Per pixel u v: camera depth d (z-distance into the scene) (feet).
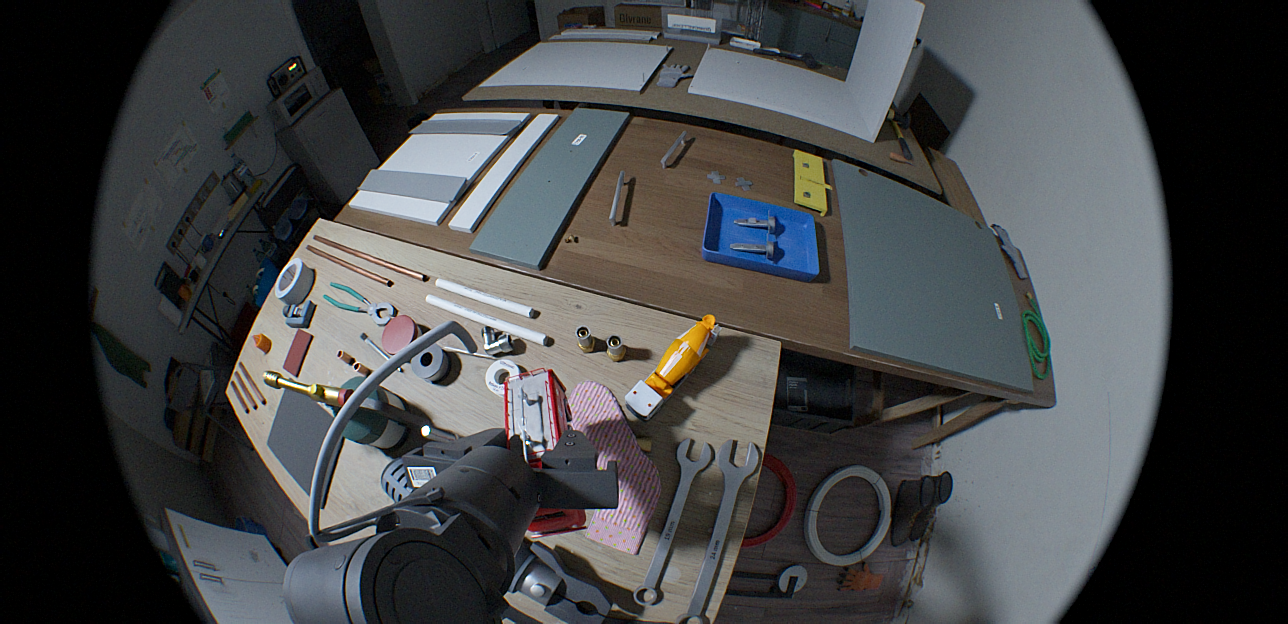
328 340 1.634
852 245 2.170
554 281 2.163
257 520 2.486
